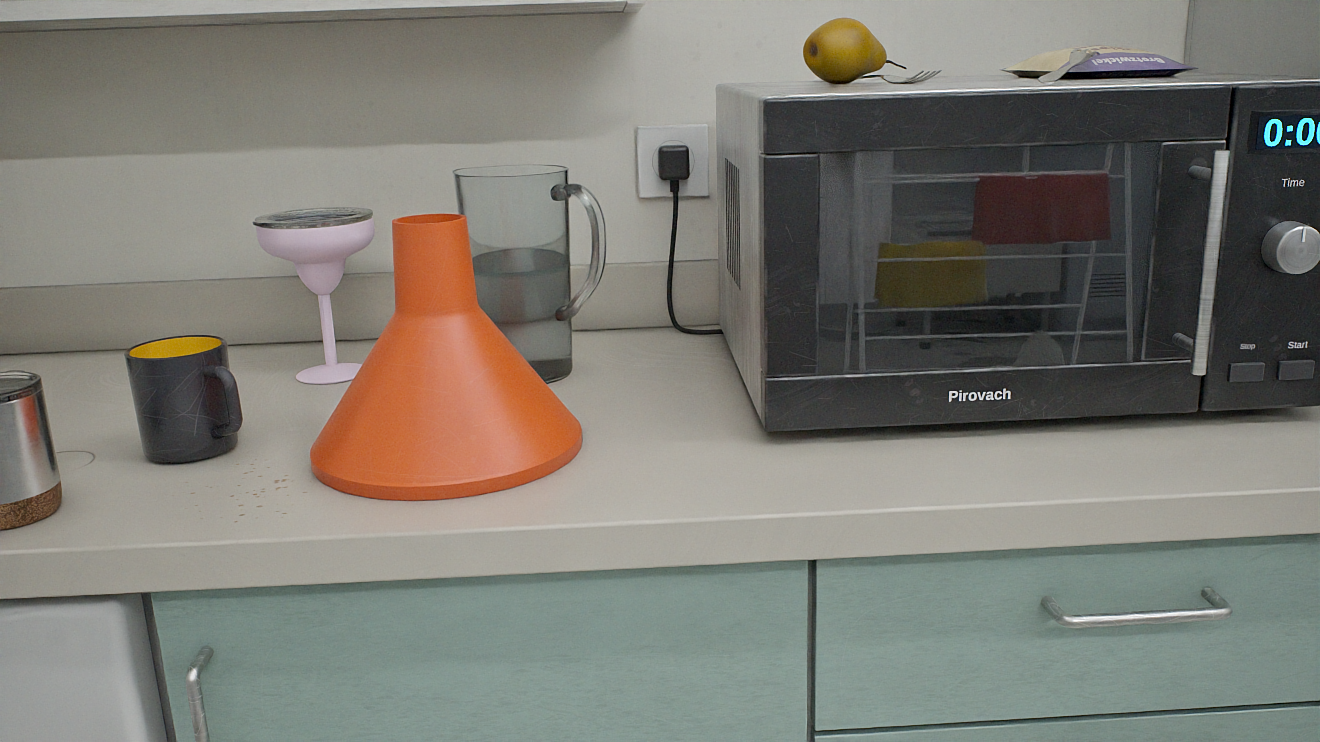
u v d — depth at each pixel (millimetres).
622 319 1350
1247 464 867
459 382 875
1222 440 920
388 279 1322
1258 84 874
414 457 851
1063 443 925
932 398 930
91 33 1250
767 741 882
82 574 787
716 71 1297
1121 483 838
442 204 1323
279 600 827
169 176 1298
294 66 1271
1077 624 824
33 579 786
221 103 1278
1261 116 879
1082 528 816
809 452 923
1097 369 931
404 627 838
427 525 802
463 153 1308
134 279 1329
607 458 923
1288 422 957
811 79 1305
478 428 866
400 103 1289
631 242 1347
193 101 1276
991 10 1293
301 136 1293
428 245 877
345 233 1114
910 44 1299
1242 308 922
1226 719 898
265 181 1305
